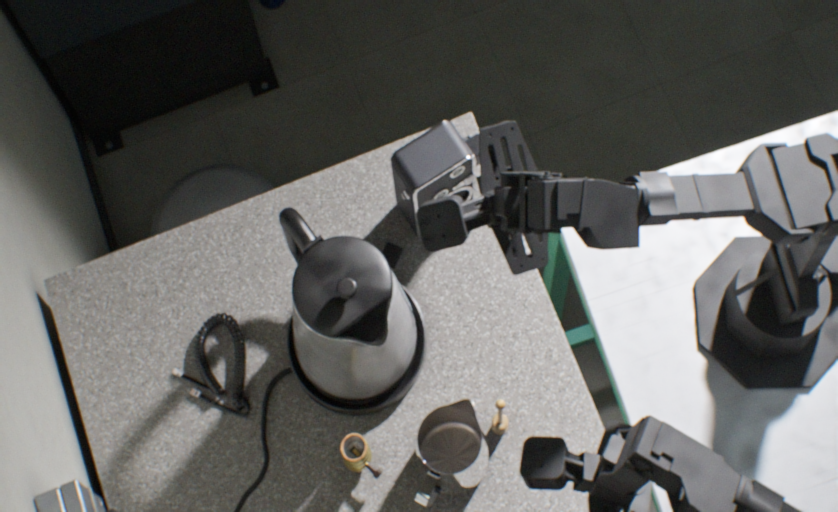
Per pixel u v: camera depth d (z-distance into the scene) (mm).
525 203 1340
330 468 1687
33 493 1406
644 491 1414
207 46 2714
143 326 1760
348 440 1644
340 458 1691
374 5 2947
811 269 1624
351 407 1692
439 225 1363
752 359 1800
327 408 1704
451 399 1711
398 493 1674
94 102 2733
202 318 1760
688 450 1312
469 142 1679
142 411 1722
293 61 2910
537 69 2880
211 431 1709
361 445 1658
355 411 1688
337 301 1524
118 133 2865
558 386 1711
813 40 2876
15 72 2280
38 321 1742
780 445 1769
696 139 2811
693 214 1365
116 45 2590
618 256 1865
